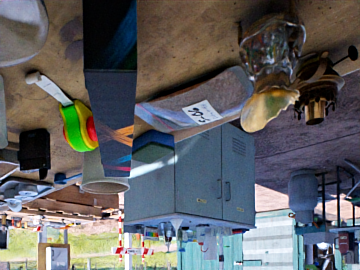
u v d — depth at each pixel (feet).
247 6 1.107
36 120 1.924
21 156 2.058
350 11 1.135
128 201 6.942
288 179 12.778
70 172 2.958
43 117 1.887
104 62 0.645
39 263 16.159
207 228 7.817
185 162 6.091
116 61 0.646
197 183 6.347
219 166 6.896
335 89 1.346
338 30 1.226
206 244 8.612
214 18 1.158
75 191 10.843
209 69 1.454
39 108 1.782
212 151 6.717
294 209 11.735
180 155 5.990
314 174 11.572
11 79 1.508
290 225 18.921
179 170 5.966
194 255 24.432
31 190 3.168
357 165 11.126
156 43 1.282
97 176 2.302
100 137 0.971
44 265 16.344
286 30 1.052
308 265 22.073
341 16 1.157
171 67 1.436
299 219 11.616
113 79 0.676
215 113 1.675
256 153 9.807
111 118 0.850
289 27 1.051
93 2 0.644
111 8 0.645
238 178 7.442
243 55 1.156
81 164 2.738
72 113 1.713
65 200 10.576
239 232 7.918
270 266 19.606
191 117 1.714
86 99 1.695
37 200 9.740
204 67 1.439
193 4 1.095
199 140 6.405
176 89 1.611
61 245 17.022
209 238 8.565
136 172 6.738
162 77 1.510
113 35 0.646
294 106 1.489
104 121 0.867
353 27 1.211
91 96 0.741
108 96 0.742
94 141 1.846
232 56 1.367
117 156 1.137
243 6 1.106
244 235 20.782
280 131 8.241
